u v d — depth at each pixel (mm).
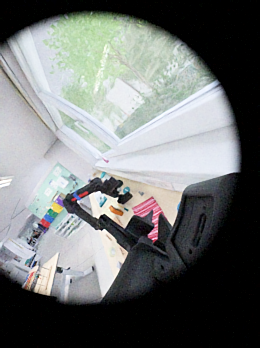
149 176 233
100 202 641
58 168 1760
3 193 730
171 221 119
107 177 784
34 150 1225
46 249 1444
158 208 199
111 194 332
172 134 117
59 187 1708
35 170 1705
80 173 1908
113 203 513
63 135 1141
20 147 819
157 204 217
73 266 469
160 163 155
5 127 424
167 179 152
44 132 1188
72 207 311
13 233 1604
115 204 485
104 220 74
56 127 1042
